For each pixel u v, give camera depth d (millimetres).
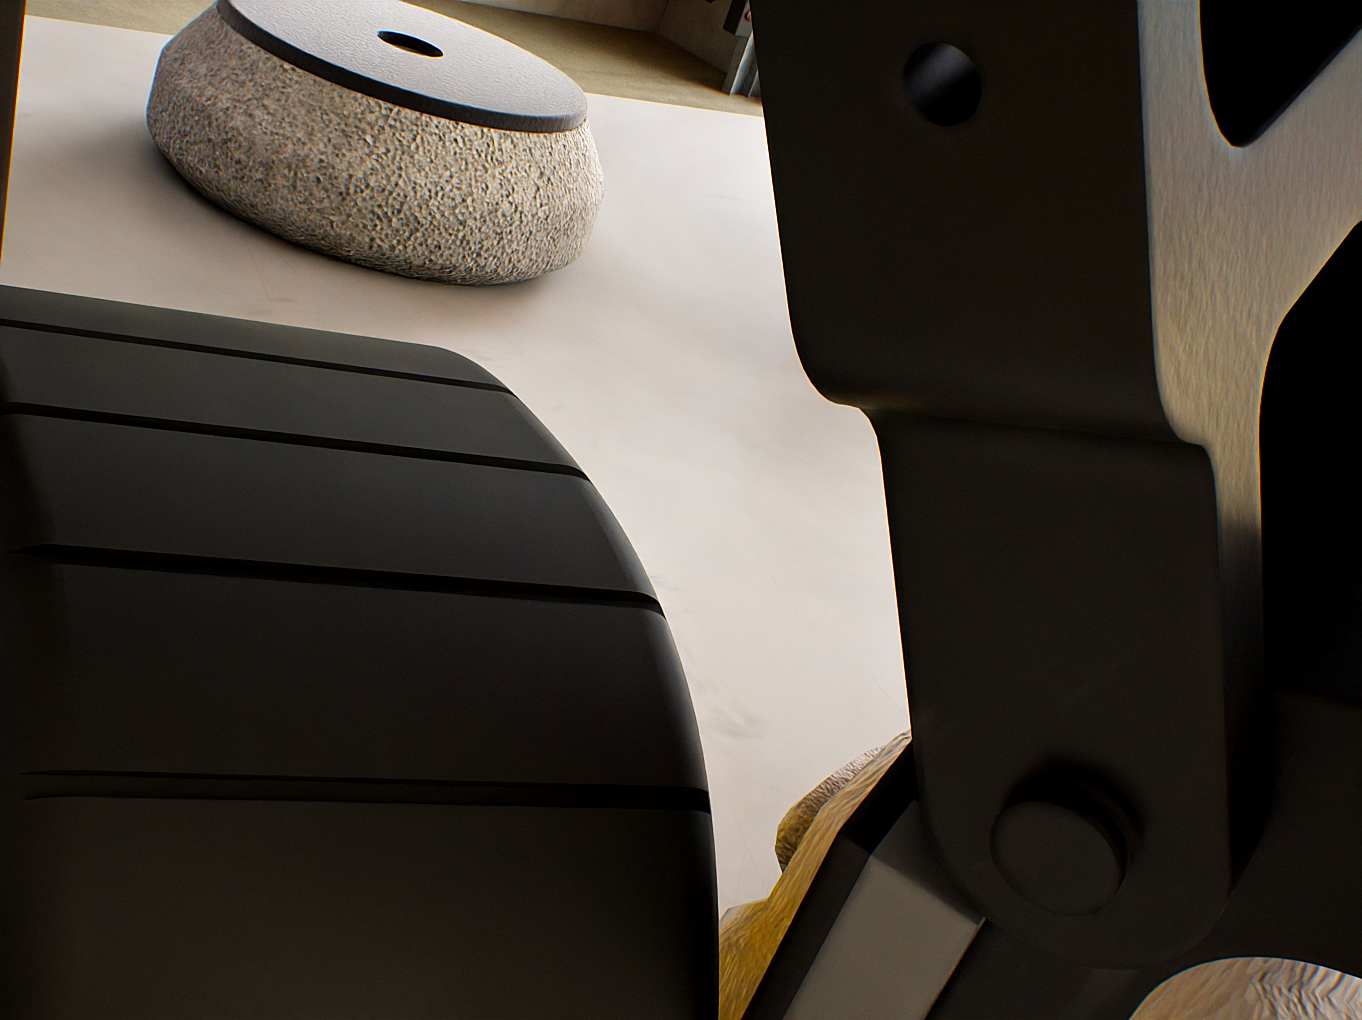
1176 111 62
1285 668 78
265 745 90
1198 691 73
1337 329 86
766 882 223
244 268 335
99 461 96
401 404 113
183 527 95
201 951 86
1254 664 76
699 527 302
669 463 320
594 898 96
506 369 333
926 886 86
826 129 65
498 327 349
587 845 96
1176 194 63
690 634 270
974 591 76
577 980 95
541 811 96
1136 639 74
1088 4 59
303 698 92
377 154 342
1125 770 76
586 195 369
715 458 328
